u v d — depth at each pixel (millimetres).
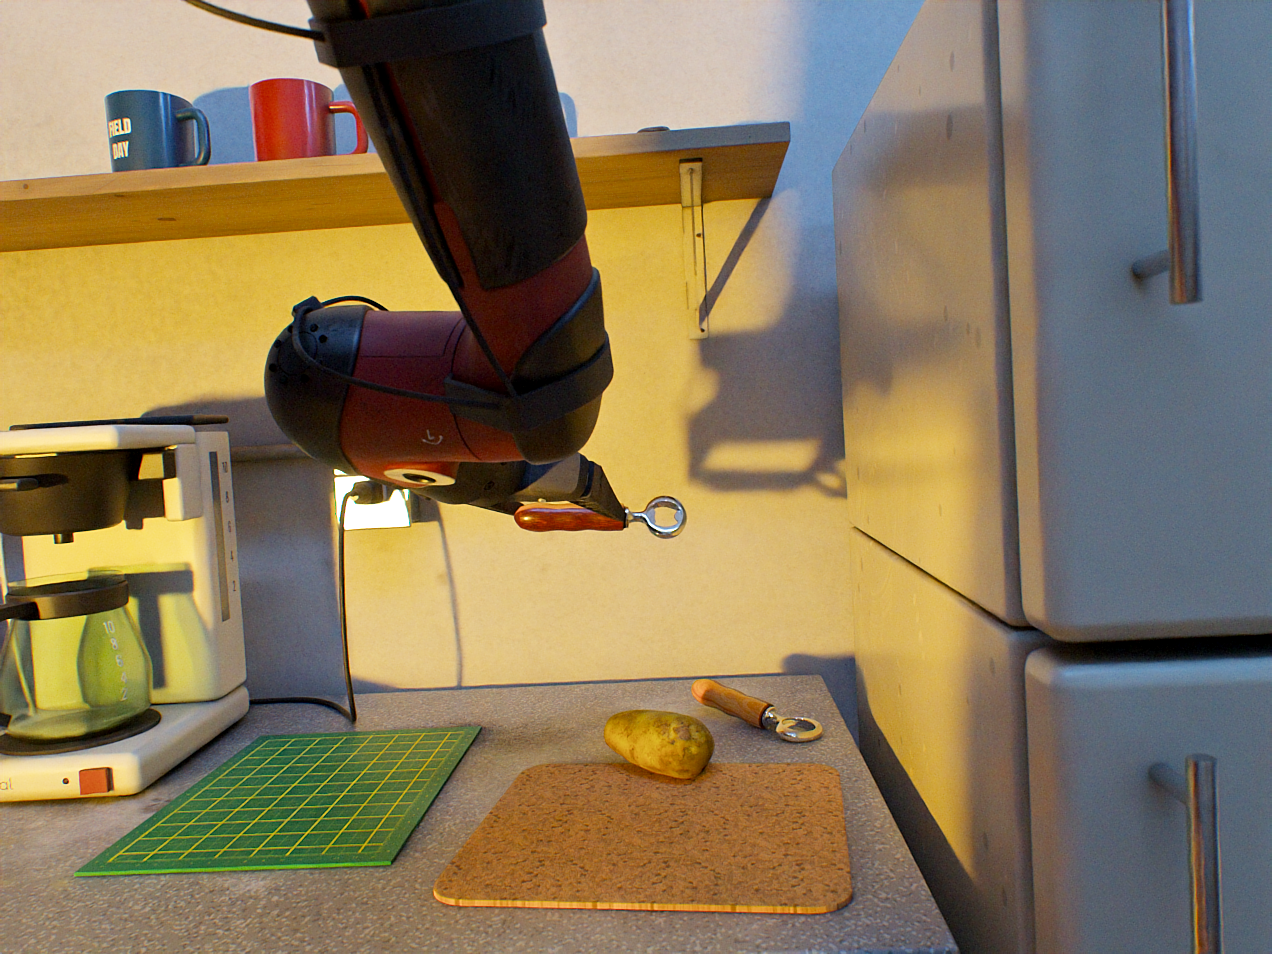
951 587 630
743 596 1131
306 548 1157
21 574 1179
